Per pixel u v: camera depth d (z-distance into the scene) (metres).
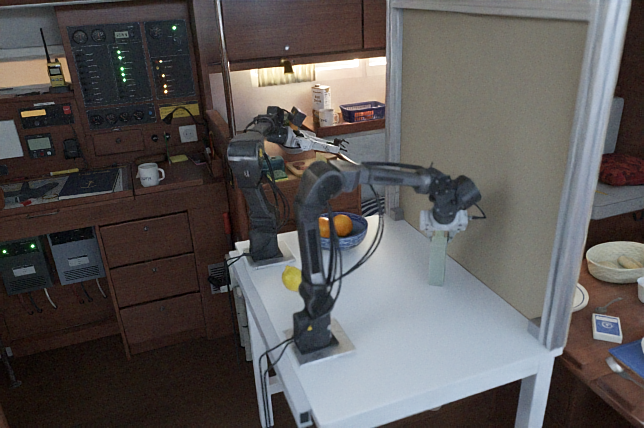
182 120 2.609
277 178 2.104
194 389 2.278
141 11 2.363
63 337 2.570
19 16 2.414
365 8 2.643
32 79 2.489
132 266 2.300
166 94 2.533
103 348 2.563
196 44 2.410
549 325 1.173
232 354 2.482
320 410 1.055
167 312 2.447
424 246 1.672
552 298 1.159
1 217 2.032
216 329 2.581
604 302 1.525
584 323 1.439
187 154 2.684
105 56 2.377
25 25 2.433
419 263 1.575
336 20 2.614
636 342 1.347
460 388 1.142
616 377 1.246
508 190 1.286
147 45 2.422
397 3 1.555
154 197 2.219
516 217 1.276
